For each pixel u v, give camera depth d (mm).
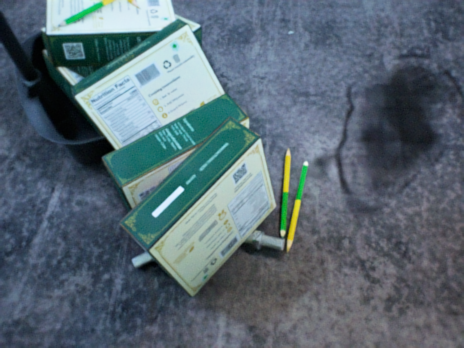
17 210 512
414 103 571
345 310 440
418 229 482
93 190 522
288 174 518
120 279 465
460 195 501
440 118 558
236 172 374
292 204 503
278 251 474
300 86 595
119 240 488
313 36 643
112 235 491
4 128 575
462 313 436
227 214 405
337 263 465
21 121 580
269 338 429
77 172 536
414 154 531
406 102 572
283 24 659
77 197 518
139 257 463
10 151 556
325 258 468
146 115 459
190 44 446
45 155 551
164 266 371
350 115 566
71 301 455
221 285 457
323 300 446
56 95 554
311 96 585
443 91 580
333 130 555
